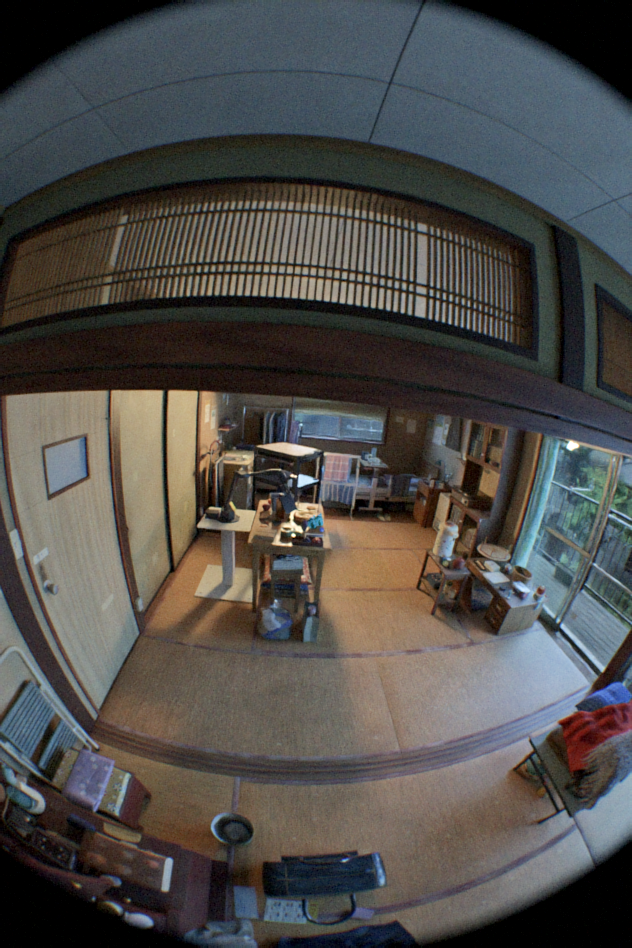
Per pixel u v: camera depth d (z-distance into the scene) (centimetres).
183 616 220.4
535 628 214.6
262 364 55.4
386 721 142.2
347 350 55.4
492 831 51.5
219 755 110.4
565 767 59.3
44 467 98.7
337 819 77.6
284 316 55.9
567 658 167.2
